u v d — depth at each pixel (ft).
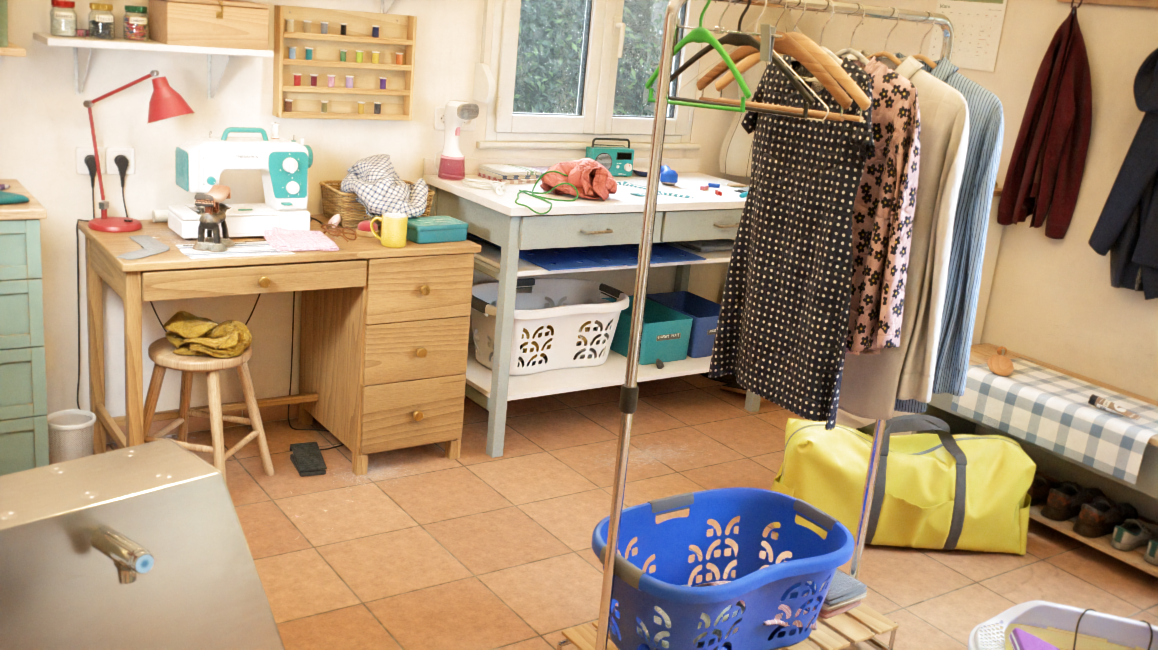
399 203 11.715
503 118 13.662
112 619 5.065
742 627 8.154
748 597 8.005
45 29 10.623
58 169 11.026
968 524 11.131
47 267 11.219
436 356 11.920
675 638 7.799
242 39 11.017
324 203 12.367
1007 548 11.360
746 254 8.348
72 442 11.248
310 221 11.977
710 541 9.194
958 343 8.133
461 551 10.470
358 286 11.171
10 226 9.548
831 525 8.798
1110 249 12.006
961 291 7.973
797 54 7.139
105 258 10.617
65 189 11.113
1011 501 11.145
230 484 11.372
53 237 11.173
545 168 13.885
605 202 12.586
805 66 7.097
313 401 12.660
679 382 15.827
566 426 13.788
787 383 8.012
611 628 8.342
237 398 12.763
